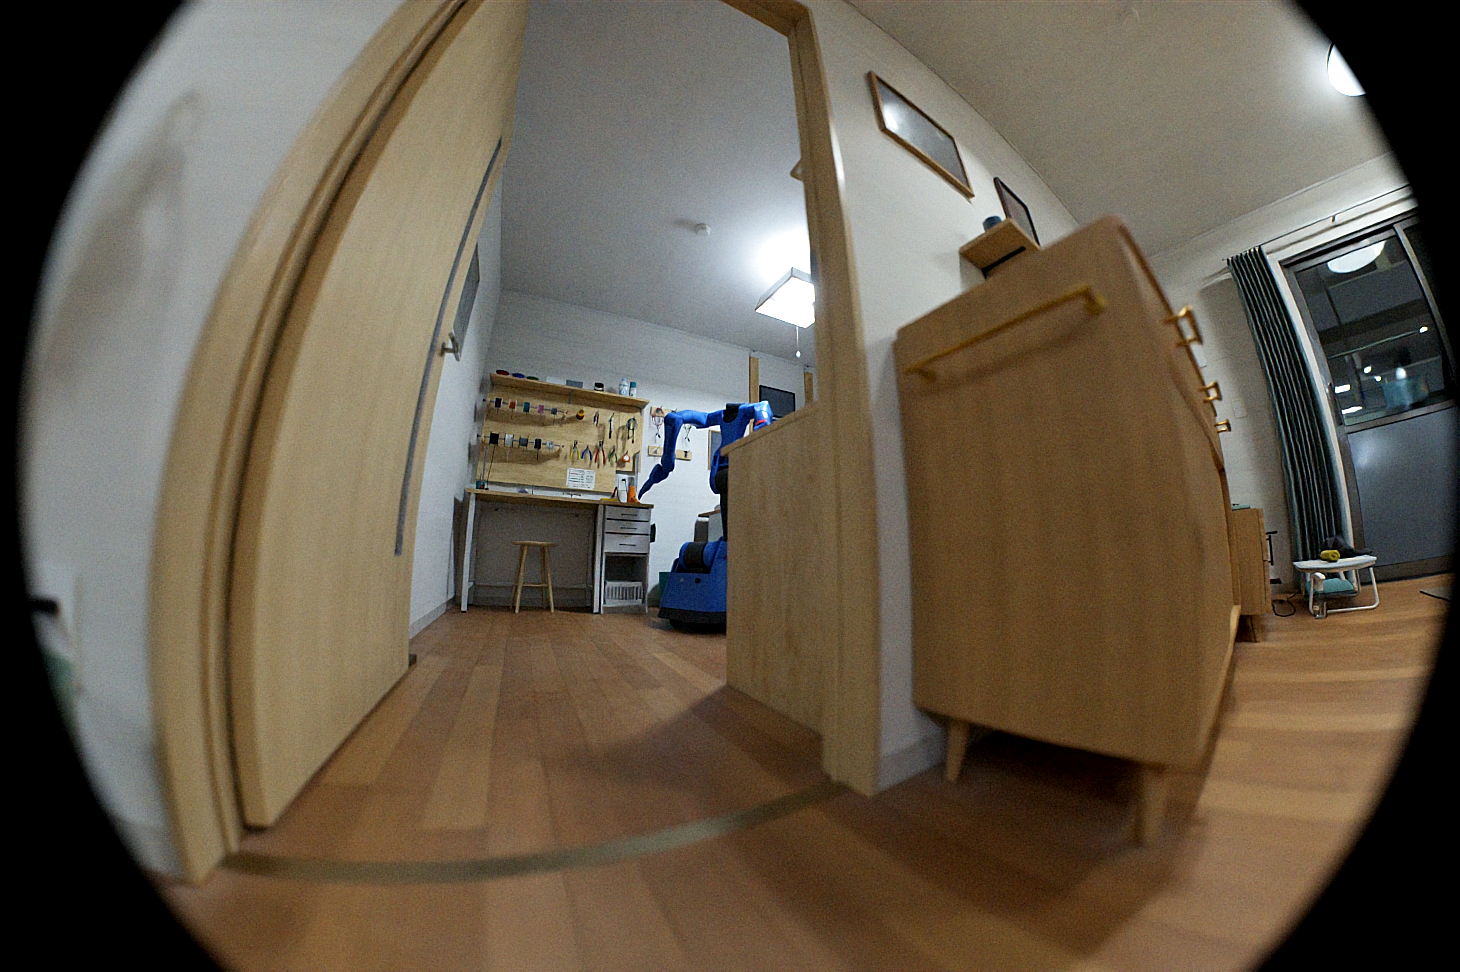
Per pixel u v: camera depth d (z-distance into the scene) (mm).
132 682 176
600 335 3308
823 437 753
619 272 2858
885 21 1209
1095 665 393
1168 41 935
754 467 1169
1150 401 375
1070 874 303
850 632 635
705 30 1288
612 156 1897
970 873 347
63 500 156
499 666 1189
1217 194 1573
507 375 2787
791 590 953
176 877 136
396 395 793
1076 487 447
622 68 1433
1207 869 225
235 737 279
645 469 3301
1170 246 2090
